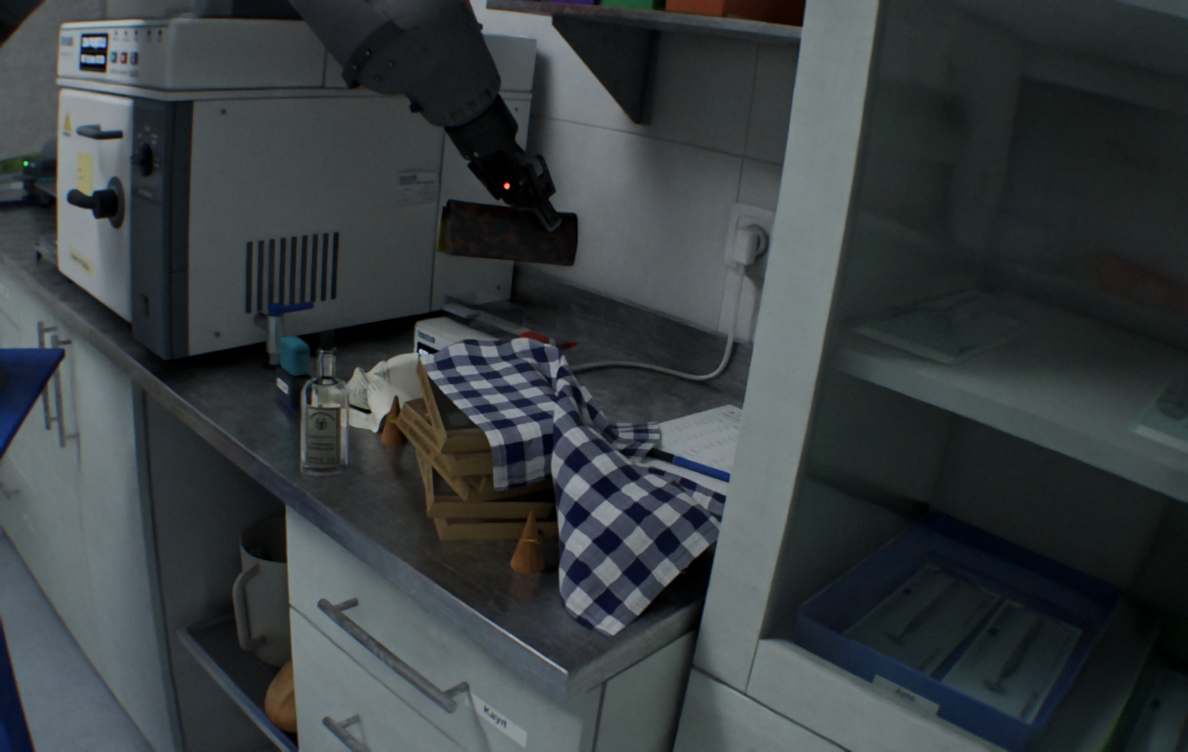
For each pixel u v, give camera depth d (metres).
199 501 1.344
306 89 1.096
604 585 0.742
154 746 1.530
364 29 0.908
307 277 1.193
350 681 0.941
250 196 1.090
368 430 1.009
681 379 1.281
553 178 1.411
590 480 0.775
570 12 1.017
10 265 1.510
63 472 1.556
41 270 1.450
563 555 0.758
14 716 1.123
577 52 1.147
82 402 1.392
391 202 1.253
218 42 0.984
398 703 0.885
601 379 1.244
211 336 1.113
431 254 1.336
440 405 0.840
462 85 0.998
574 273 1.420
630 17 0.964
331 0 0.898
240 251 1.106
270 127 1.077
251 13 1.016
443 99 1.004
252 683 1.279
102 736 1.659
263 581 1.265
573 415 0.820
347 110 1.150
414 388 1.074
